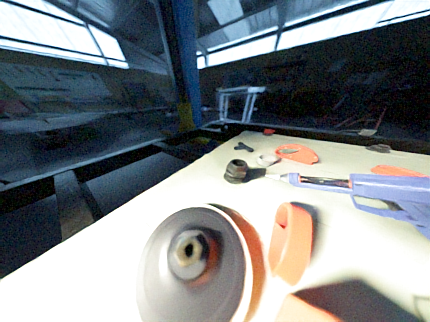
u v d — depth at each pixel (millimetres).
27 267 115
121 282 103
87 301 94
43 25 3045
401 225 142
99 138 2013
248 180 226
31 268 113
